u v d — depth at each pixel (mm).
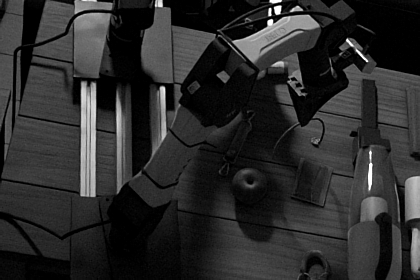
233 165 2453
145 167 2122
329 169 2505
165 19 2548
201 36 2596
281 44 2066
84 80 2427
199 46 2581
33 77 2436
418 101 2641
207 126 2045
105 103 2449
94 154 2348
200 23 2759
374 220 2349
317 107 2333
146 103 2474
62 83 2446
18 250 2239
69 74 2461
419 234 2443
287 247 2390
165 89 2504
